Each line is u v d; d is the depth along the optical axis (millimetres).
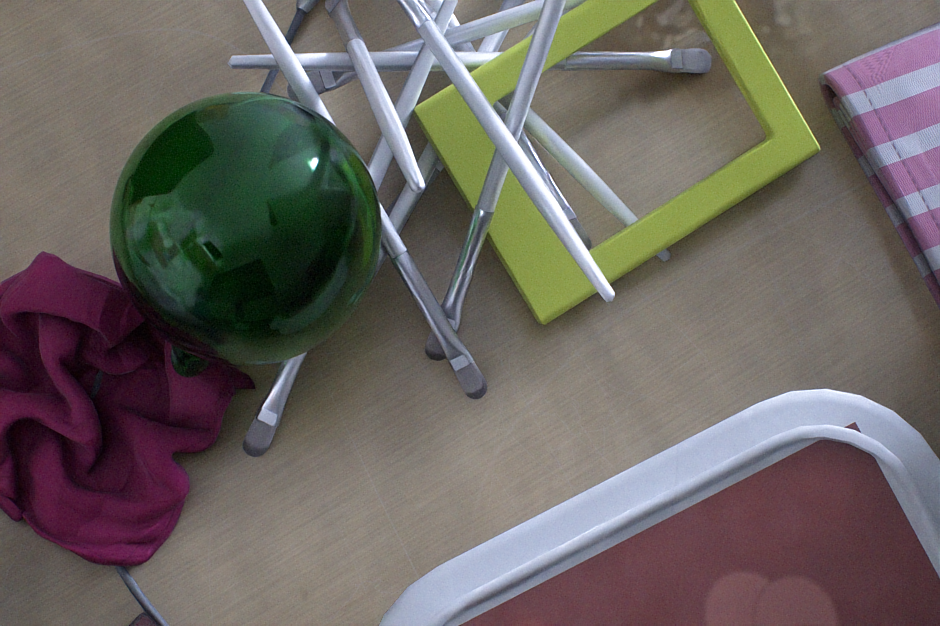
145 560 631
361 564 636
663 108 668
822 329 653
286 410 646
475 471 642
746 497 598
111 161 662
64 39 670
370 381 648
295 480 641
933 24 669
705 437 603
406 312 653
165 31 671
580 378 649
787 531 596
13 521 637
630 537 595
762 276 656
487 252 657
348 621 632
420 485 641
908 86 654
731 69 650
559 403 647
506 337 651
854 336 653
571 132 666
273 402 639
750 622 591
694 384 649
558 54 638
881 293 656
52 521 627
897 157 650
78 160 662
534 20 650
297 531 638
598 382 649
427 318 638
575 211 660
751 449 600
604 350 651
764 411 605
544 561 592
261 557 636
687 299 654
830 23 674
